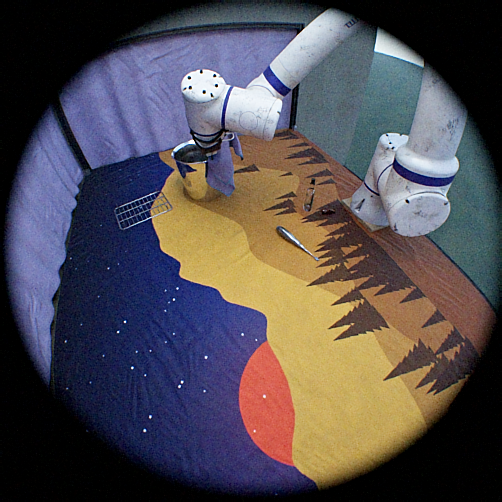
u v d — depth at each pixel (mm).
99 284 673
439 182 467
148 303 633
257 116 474
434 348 534
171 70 975
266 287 666
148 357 536
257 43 1012
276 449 413
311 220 854
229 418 453
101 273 700
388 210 579
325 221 850
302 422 446
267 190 981
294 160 1151
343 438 420
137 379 500
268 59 1084
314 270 705
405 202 522
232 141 749
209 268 713
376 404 461
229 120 488
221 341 565
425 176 469
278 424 445
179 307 626
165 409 461
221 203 925
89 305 625
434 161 451
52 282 640
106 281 681
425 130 425
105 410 448
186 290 662
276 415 456
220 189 859
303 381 502
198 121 510
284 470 385
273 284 673
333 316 605
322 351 546
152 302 636
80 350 537
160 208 909
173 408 463
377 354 535
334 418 448
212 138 574
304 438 425
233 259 735
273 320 600
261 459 400
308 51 455
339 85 1907
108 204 936
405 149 500
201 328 587
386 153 651
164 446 411
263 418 453
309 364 526
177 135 1235
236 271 704
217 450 411
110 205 931
